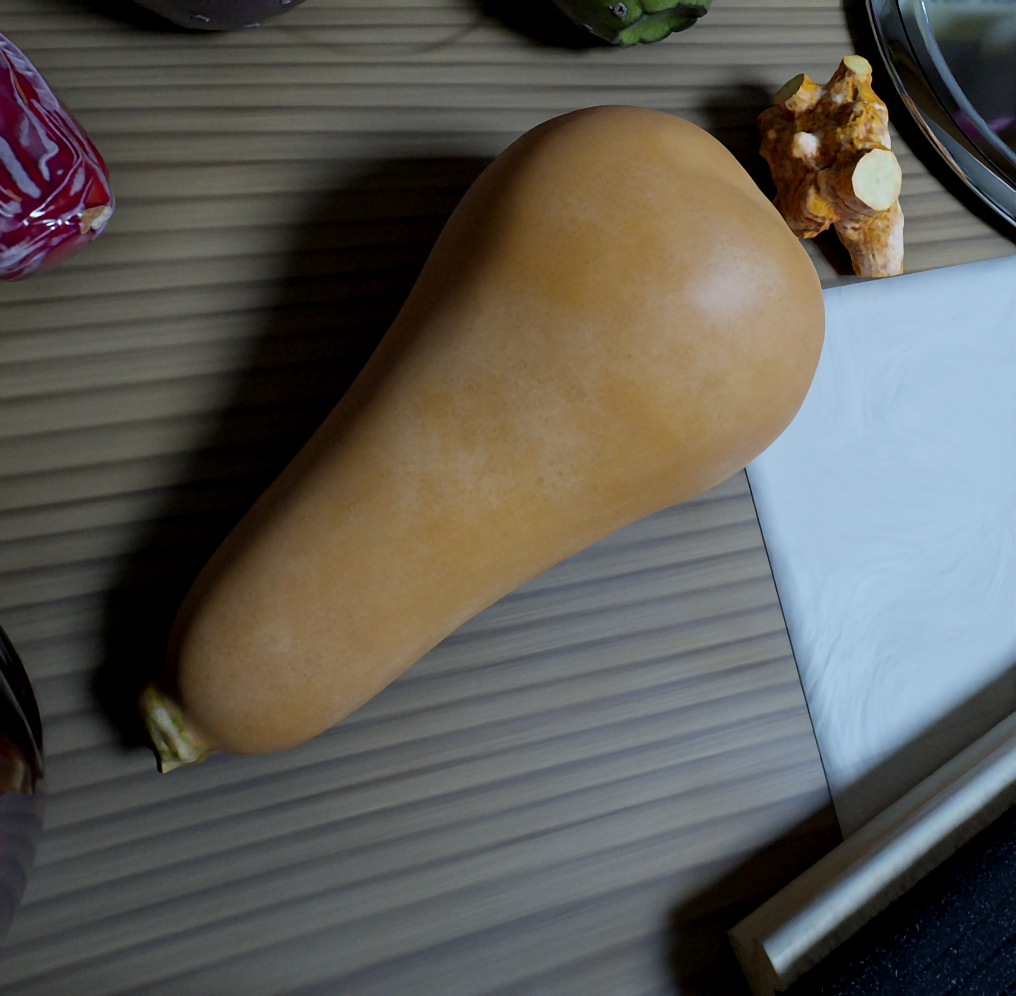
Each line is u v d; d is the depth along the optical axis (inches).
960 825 7.66
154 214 8.38
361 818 7.16
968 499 9.57
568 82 10.09
